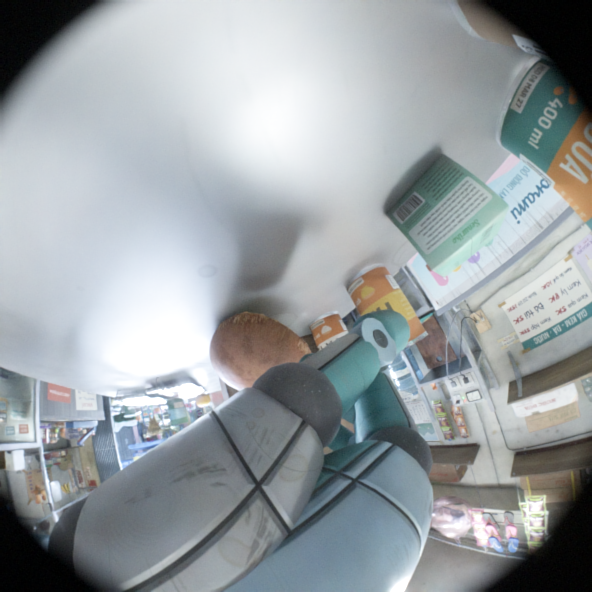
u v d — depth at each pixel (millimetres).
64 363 110
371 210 104
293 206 84
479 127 56
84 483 983
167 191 54
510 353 739
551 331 498
